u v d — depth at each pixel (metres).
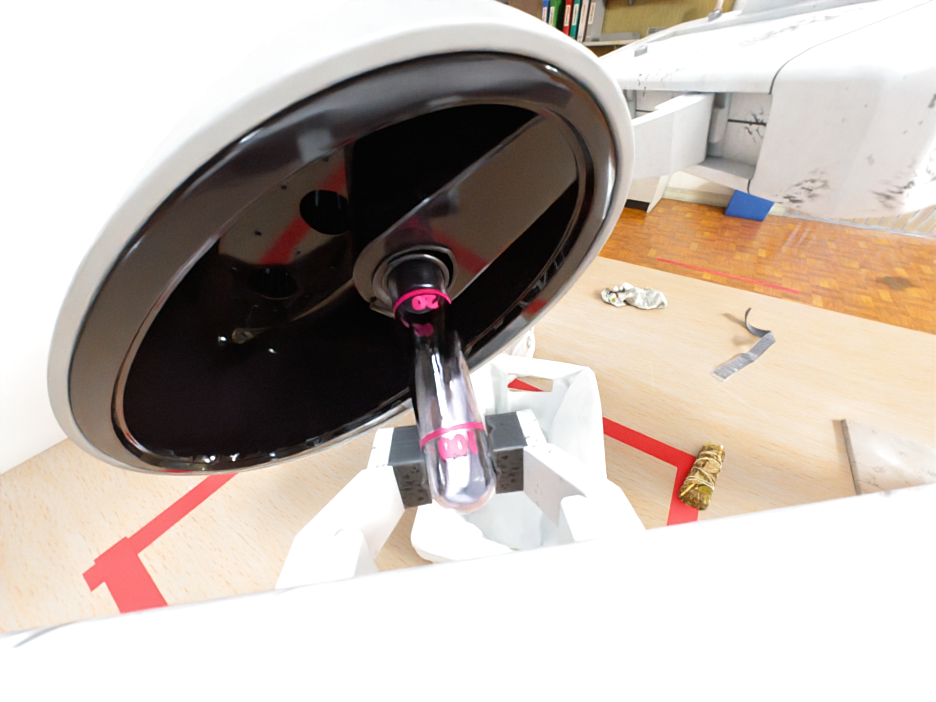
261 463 0.220
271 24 0.511
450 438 0.073
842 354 0.597
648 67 0.133
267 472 0.442
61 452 0.471
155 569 0.359
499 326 0.143
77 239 0.426
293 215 0.173
